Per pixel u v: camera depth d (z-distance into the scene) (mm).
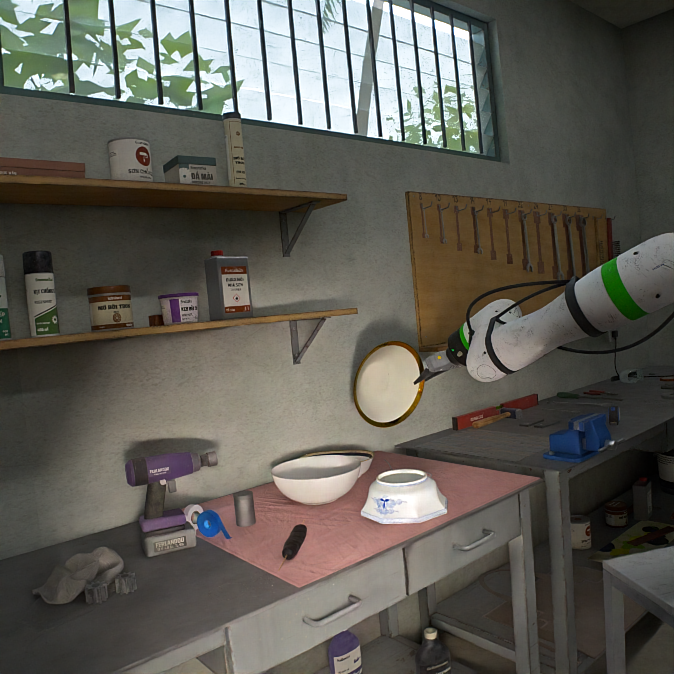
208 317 1828
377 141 2369
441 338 2479
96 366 1610
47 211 1536
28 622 1091
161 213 1738
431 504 1484
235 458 1875
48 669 927
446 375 2522
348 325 2184
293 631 1166
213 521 1461
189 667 1754
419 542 1400
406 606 2343
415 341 2407
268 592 1148
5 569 1360
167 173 1670
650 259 1052
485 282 2678
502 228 2771
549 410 2660
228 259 1734
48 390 1529
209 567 1291
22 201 1468
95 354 1609
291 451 2011
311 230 2087
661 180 3631
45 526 1514
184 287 1780
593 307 1136
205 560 1331
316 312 1813
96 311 1480
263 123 2029
